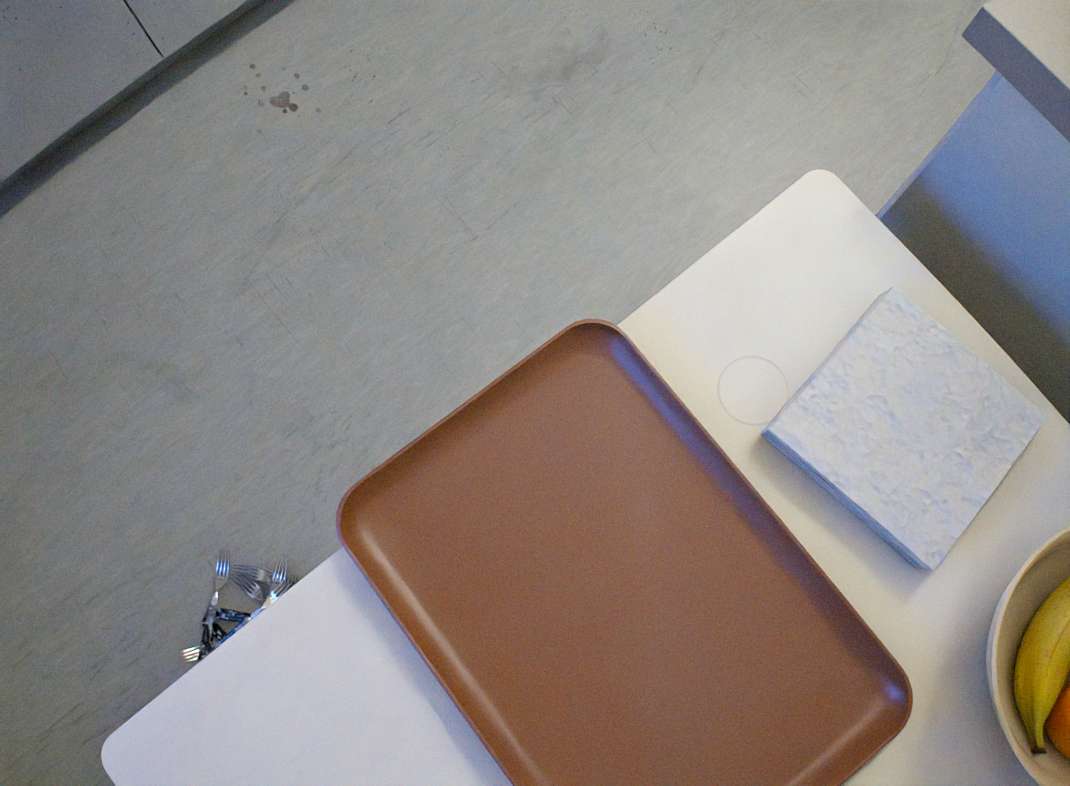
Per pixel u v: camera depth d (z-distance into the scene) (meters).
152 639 1.354
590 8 1.617
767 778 0.616
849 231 0.717
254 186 1.533
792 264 0.710
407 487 0.664
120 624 1.359
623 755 0.620
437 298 1.485
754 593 0.646
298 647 0.641
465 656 0.636
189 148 1.551
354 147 1.550
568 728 0.624
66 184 1.536
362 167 1.541
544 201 1.526
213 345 1.465
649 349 0.694
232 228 1.514
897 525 0.633
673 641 0.638
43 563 1.380
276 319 1.476
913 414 0.652
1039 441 0.677
